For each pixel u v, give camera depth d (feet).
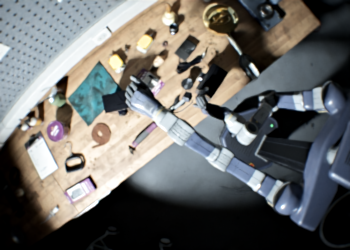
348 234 5.945
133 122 3.527
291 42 3.351
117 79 3.548
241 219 6.292
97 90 3.556
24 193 3.653
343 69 6.035
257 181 2.555
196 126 6.399
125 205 6.531
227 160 2.887
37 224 3.664
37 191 3.656
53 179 3.627
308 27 3.320
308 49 6.147
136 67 3.528
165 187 6.451
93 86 3.541
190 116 3.469
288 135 6.207
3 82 2.356
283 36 3.361
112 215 6.559
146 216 6.487
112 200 6.559
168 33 3.496
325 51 6.093
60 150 3.615
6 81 2.397
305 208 2.001
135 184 6.510
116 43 3.553
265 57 3.387
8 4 1.453
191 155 6.405
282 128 6.222
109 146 3.552
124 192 6.533
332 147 1.956
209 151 2.573
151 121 3.508
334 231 6.013
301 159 3.170
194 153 6.400
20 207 3.673
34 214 3.667
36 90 3.012
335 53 6.058
